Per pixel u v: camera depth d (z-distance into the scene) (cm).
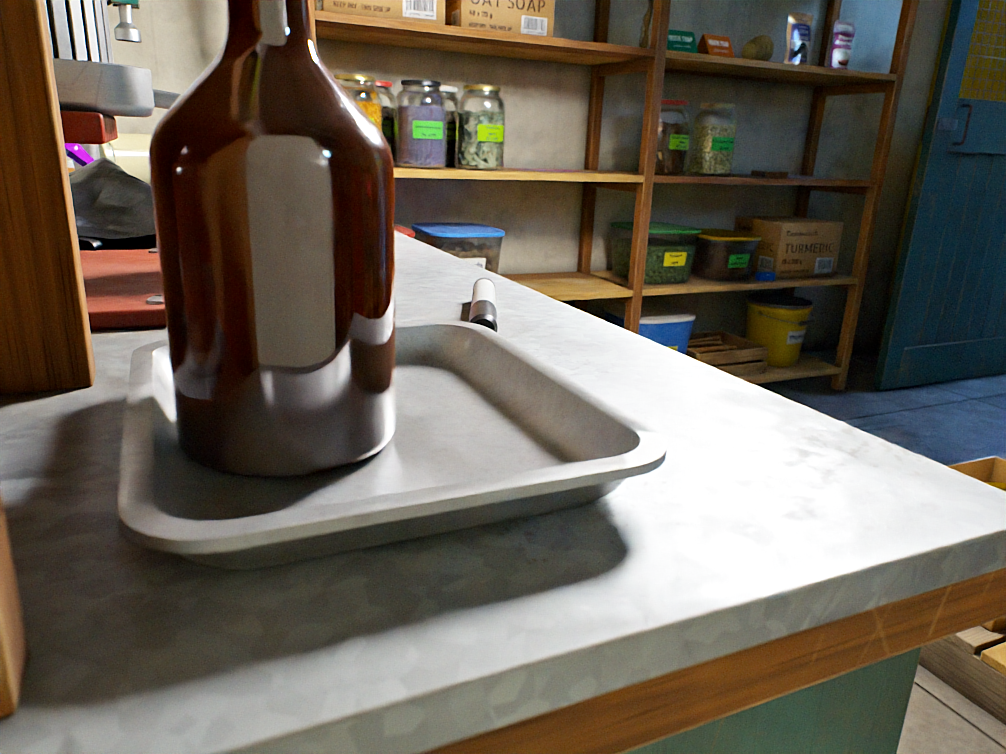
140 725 15.0
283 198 21.9
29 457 26.7
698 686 20.2
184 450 25.5
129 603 18.8
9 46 29.2
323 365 23.9
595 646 18.0
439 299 56.1
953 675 140.8
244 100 21.9
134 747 14.5
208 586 19.6
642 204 247.6
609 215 290.1
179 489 22.9
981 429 278.1
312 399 24.1
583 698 18.2
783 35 300.6
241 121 21.6
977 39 322.8
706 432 31.8
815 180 277.4
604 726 19.0
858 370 347.9
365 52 234.6
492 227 248.1
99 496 24.1
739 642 20.2
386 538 21.2
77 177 73.0
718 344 319.0
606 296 252.4
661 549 22.4
